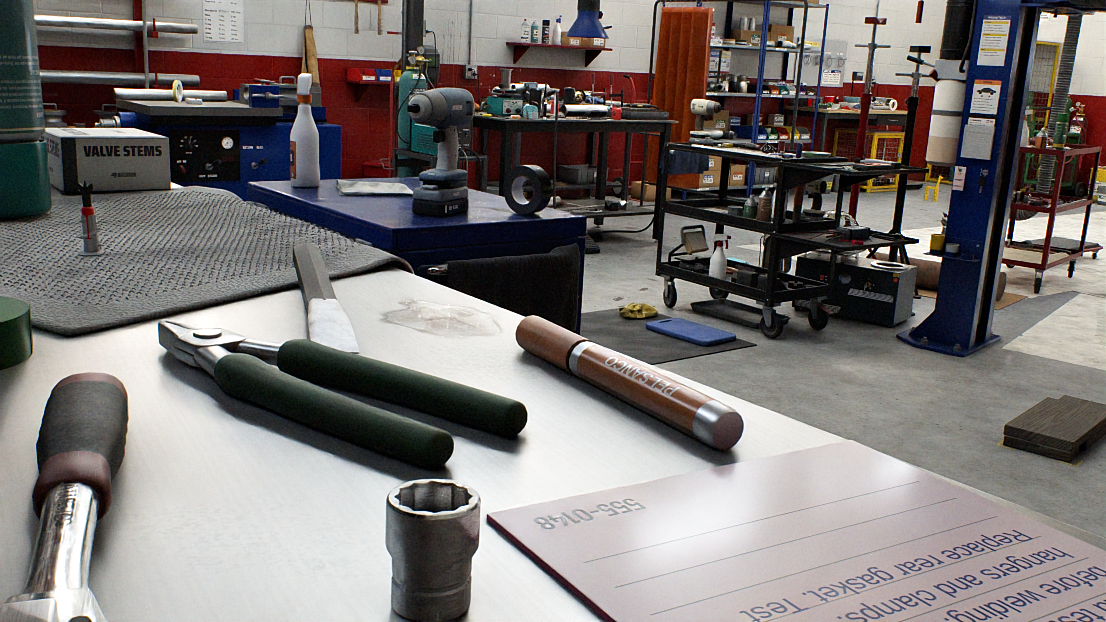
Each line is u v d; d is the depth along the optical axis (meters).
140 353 0.439
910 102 5.740
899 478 0.342
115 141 0.863
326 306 0.483
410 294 0.572
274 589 0.256
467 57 8.809
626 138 9.379
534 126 6.743
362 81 8.007
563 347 0.439
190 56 7.433
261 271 0.599
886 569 0.278
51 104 6.779
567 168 9.361
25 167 0.709
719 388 4.250
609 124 7.119
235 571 0.263
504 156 6.648
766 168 10.721
